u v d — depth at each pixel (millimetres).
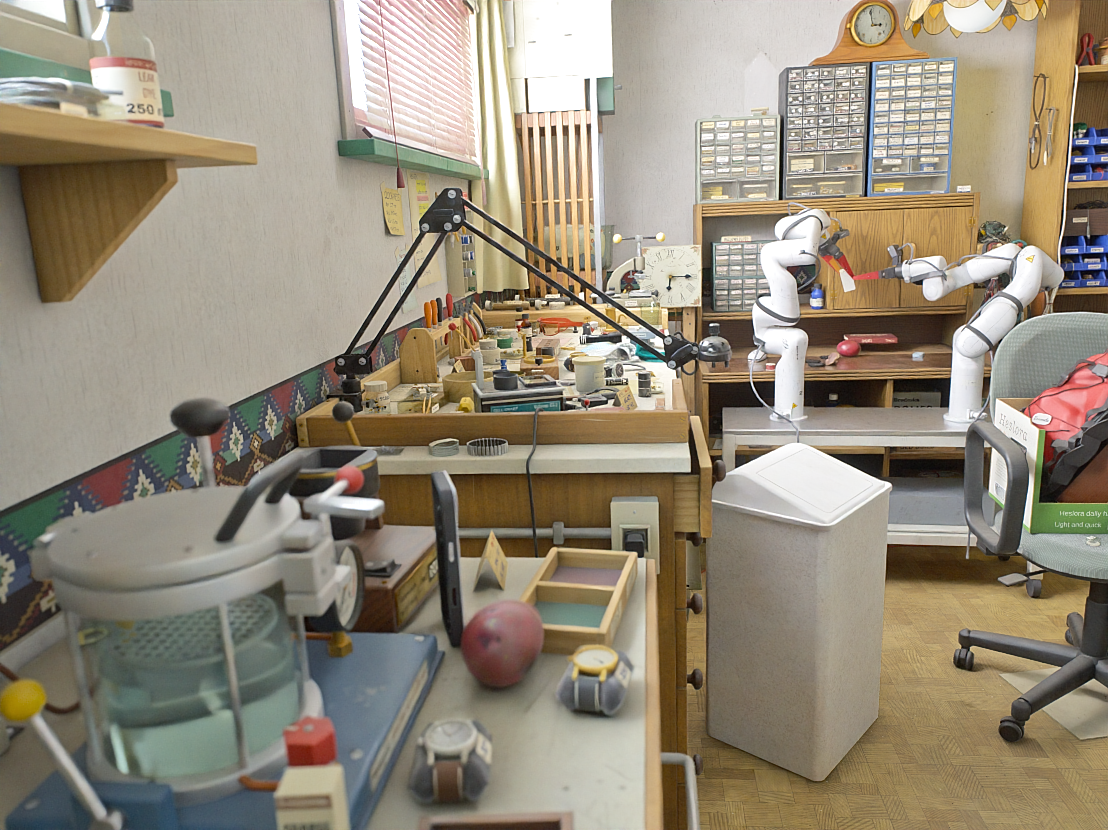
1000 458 2192
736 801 1852
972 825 1752
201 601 522
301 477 815
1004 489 2166
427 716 684
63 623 853
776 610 1881
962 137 3449
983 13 2812
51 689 749
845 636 1897
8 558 782
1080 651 2139
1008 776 1896
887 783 1889
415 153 1907
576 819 560
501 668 686
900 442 2698
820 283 3497
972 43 3367
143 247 999
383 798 588
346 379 1545
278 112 1372
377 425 1375
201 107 1134
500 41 2760
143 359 995
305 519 800
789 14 3413
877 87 3350
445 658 773
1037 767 1922
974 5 2803
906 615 2655
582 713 679
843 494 1902
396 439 1377
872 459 3331
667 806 1417
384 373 1802
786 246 2731
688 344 1451
